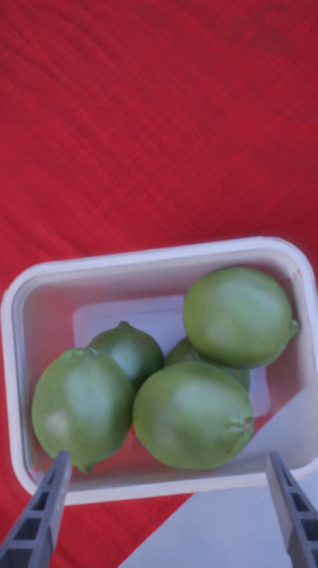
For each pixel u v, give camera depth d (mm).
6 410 369
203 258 275
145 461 291
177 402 240
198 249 270
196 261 277
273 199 376
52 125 391
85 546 356
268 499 353
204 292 270
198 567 351
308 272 266
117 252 378
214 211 377
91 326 371
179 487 258
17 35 401
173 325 367
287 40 388
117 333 322
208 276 279
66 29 399
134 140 386
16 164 389
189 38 393
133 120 388
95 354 270
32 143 391
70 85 394
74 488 266
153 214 379
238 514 353
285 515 189
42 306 310
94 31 398
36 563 163
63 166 387
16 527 177
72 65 396
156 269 282
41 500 194
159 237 377
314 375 265
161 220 378
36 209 385
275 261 281
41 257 380
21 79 397
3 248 383
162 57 392
